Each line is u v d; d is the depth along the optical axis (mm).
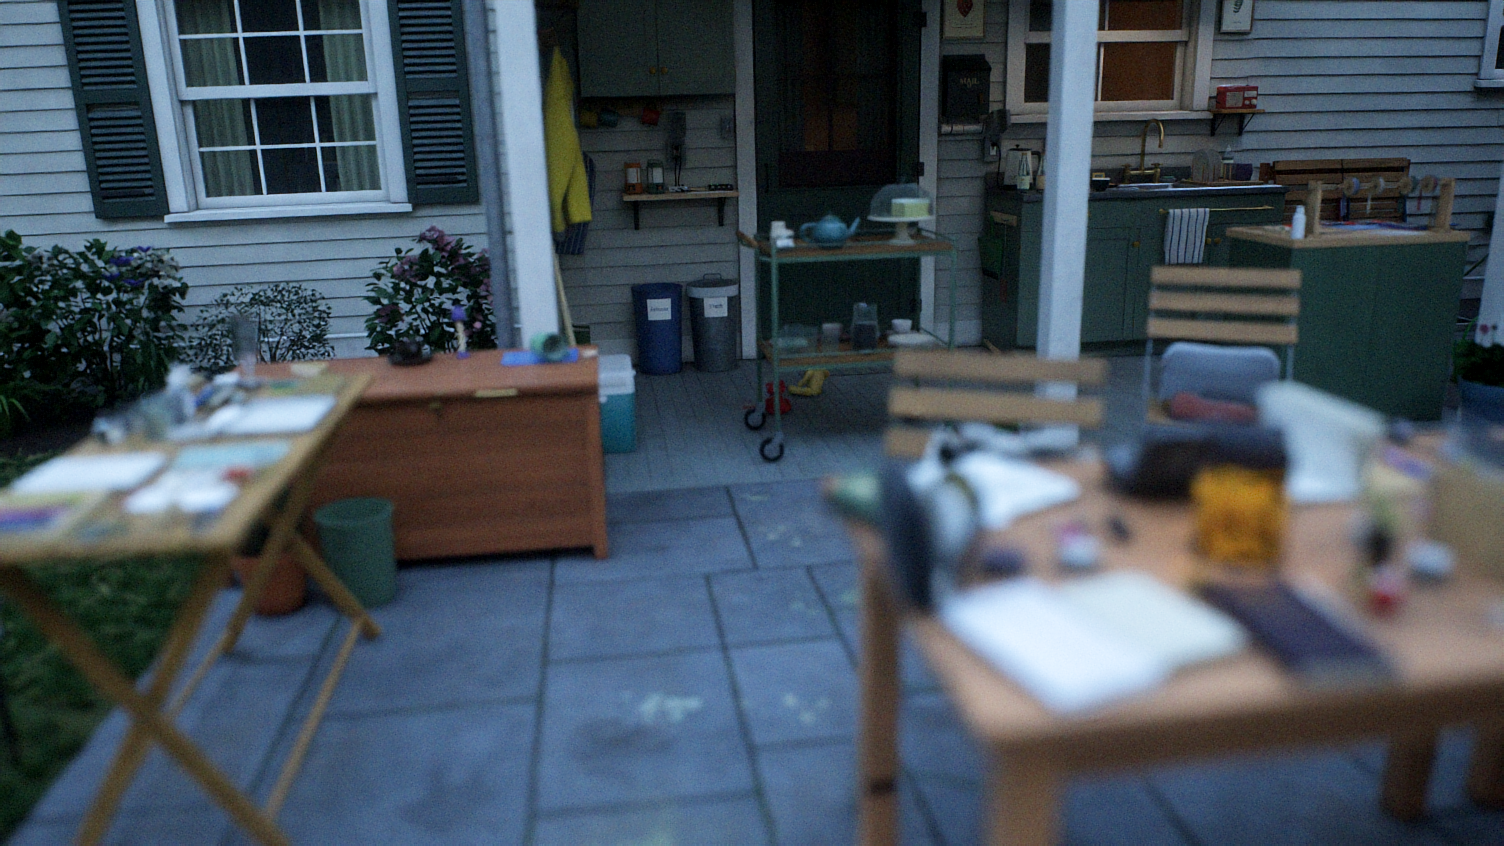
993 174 5838
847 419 4713
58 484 1878
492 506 3184
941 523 1244
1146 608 1201
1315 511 1516
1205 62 5826
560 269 5696
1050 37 5751
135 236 5356
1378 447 1789
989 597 1240
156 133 5222
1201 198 5509
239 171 5605
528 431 3135
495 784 2169
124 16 5069
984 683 1087
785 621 2841
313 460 2618
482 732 2359
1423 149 6166
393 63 5261
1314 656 1078
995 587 1307
